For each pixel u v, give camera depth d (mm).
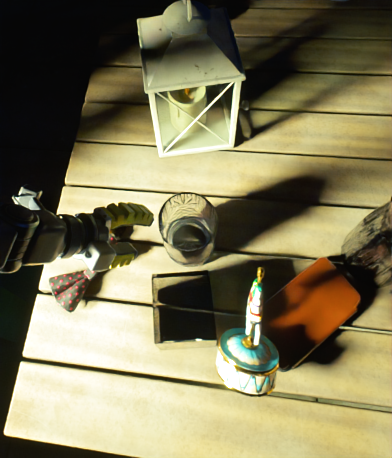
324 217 677
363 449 515
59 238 444
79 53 1890
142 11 985
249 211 694
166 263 660
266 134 771
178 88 596
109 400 566
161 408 556
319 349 577
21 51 1930
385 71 826
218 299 624
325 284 608
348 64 843
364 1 937
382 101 788
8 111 1743
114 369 593
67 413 563
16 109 1745
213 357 583
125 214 521
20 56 1913
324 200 693
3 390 1178
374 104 786
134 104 850
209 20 577
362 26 896
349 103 792
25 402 574
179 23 571
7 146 1649
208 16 580
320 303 595
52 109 1728
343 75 829
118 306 631
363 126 762
